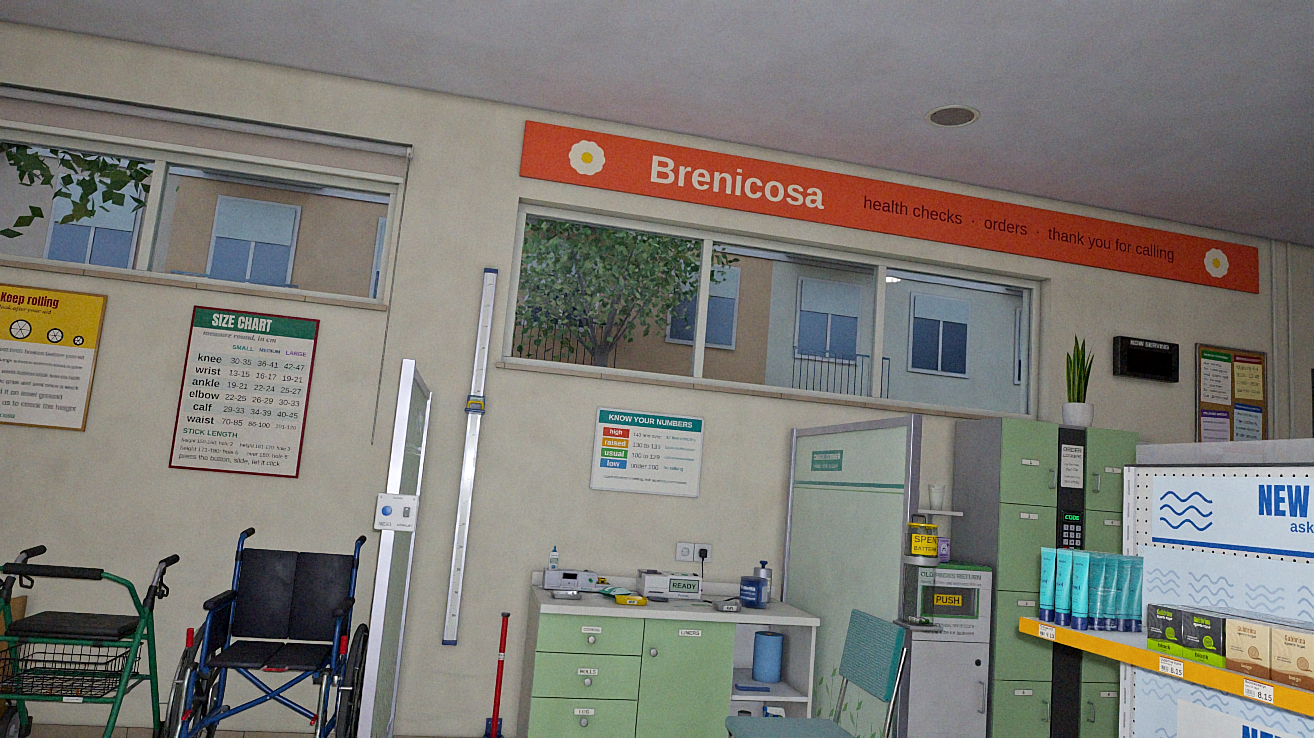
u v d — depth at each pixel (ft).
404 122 13.028
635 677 11.025
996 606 12.784
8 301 11.497
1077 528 13.168
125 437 11.675
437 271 12.887
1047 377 15.110
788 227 14.260
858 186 14.581
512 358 13.285
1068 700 12.847
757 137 13.911
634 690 11.003
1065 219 15.454
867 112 12.670
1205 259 16.072
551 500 12.882
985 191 15.201
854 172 14.654
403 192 12.906
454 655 12.321
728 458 13.575
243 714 11.615
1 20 11.881
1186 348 15.804
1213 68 10.566
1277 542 4.988
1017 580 12.876
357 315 12.554
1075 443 13.375
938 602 12.695
